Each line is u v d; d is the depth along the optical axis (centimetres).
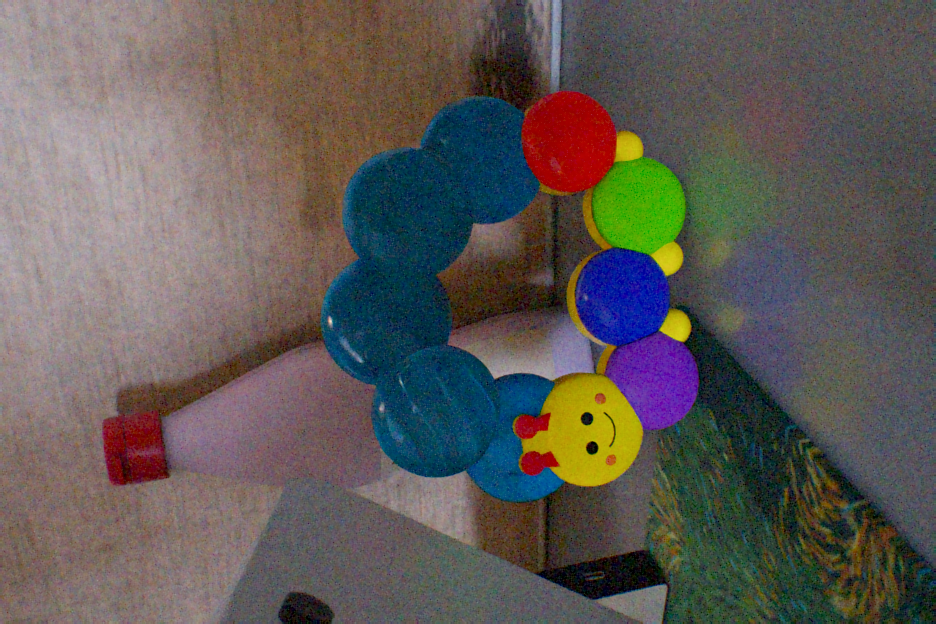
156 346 47.1
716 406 35.9
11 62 40.2
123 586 52.1
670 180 36.3
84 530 50.1
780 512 32.7
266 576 8.7
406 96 45.6
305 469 45.0
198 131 43.5
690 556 39.7
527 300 52.0
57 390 46.6
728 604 37.1
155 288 45.9
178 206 44.6
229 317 47.6
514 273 51.1
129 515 50.5
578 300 35.7
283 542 9.6
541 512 57.8
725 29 32.7
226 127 43.8
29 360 45.6
